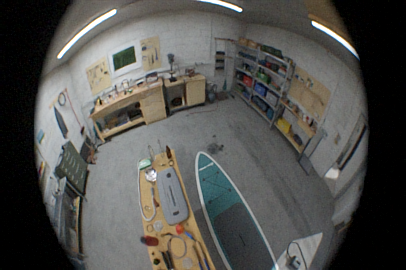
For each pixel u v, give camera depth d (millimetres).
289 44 1700
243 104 3566
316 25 398
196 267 493
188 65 2943
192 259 538
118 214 1191
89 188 1280
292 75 1949
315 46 980
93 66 1485
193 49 2756
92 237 662
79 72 1234
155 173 1023
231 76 3875
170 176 989
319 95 1301
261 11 1281
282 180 1673
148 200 836
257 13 1482
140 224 1193
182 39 2456
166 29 2111
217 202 1516
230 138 2475
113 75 2062
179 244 615
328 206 834
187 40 2529
